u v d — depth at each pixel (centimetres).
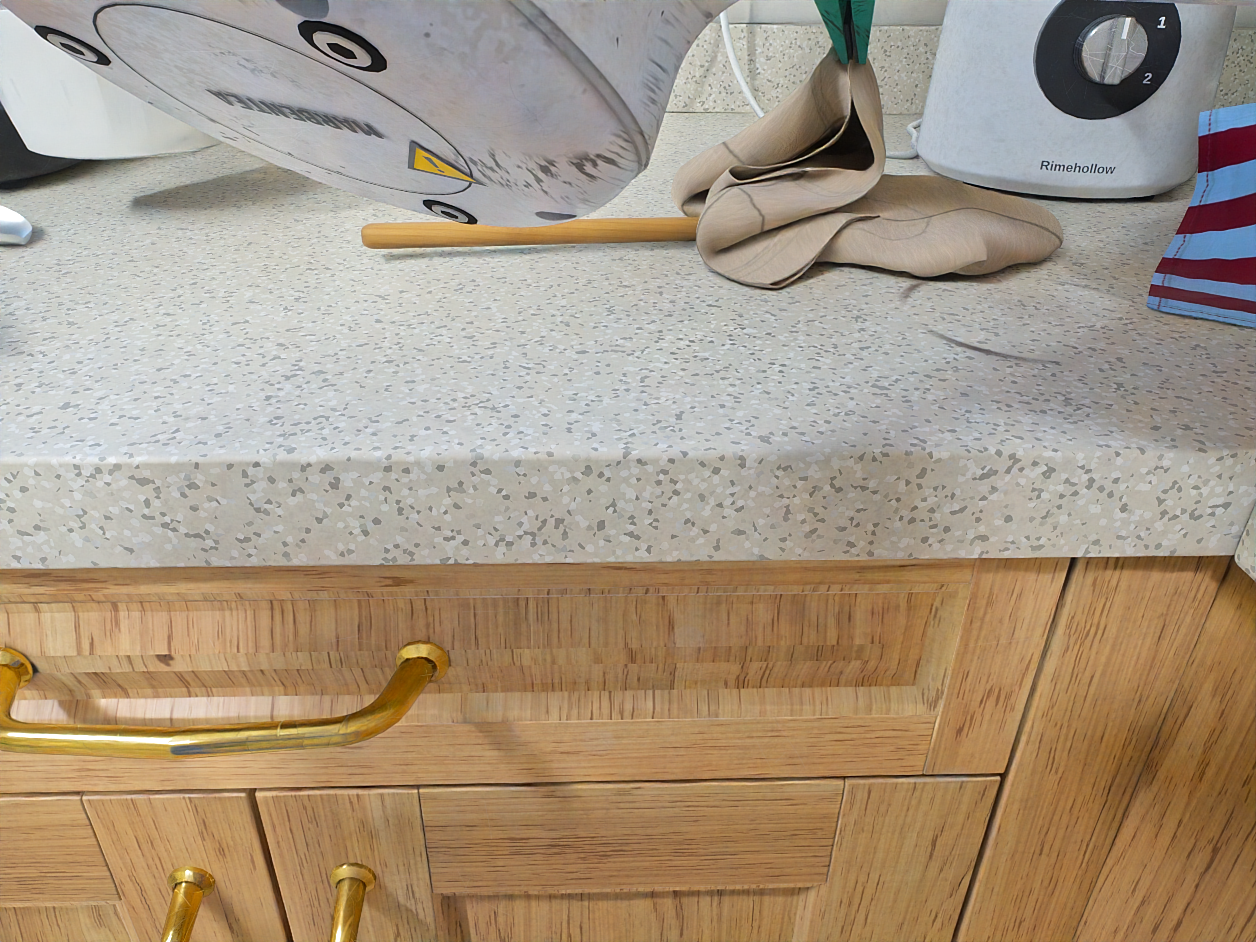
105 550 28.8
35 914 44.5
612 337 35.9
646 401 31.0
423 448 28.0
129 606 35.7
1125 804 42.3
